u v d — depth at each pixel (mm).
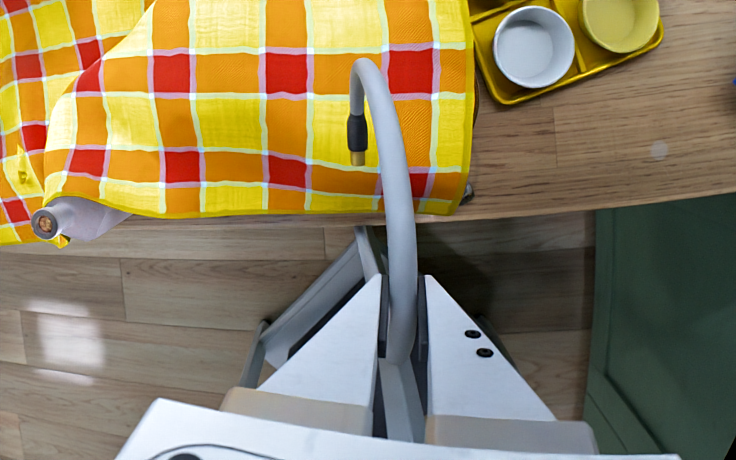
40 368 1565
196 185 337
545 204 278
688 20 222
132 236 1393
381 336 106
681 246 475
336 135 276
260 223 381
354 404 83
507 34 284
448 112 245
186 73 310
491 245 945
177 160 338
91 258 1460
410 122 255
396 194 121
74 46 444
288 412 86
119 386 1424
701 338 409
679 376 445
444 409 76
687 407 413
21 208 487
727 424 324
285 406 88
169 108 320
